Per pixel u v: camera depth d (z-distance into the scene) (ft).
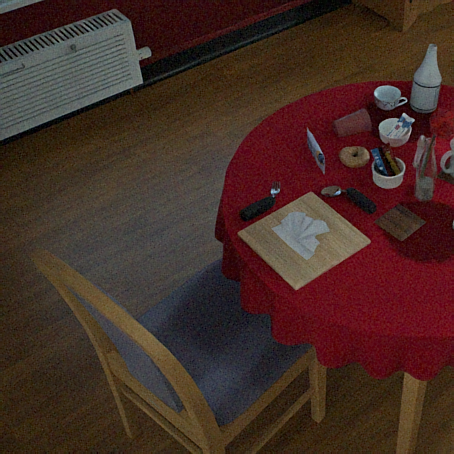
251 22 13.065
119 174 10.592
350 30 13.720
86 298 4.960
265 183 6.920
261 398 6.506
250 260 6.218
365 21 13.979
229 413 6.248
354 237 6.409
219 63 12.748
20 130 10.618
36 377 8.141
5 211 9.962
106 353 6.643
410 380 6.417
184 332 6.712
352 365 8.427
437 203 6.822
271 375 6.529
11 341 8.467
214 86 12.251
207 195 10.354
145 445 7.619
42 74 10.391
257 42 13.286
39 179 10.445
